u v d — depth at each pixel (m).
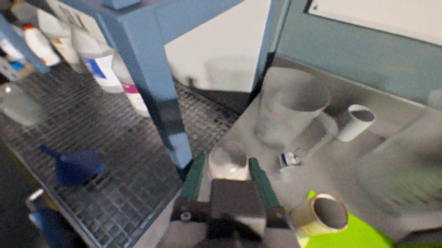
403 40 0.305
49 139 0.556
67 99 0.666
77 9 0.162
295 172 0.361
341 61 0.379
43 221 0.462
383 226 0.305
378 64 0.346
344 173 0.363
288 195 0.332
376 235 0.295
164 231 0.291
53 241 0.434
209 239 0.090
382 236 0.294
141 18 0.144
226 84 0.575
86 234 0.405
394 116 0.376
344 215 0.185
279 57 0.439
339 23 0.339
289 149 0.395
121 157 0.525
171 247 0.090
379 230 0.301
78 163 0.468
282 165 0.333
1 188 1.160
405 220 0.312
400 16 0.284
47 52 0.919
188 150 0.354
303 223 0.207
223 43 0.471
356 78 0.384
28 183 1.184
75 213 0.437
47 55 0.928
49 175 0.492
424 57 0.304
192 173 0.180
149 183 0.517
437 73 0.308
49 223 0.463
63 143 0.549
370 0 0.291
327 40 0.368
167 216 0.305
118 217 0.460
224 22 0.427
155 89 0.196
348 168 0.370
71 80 0.792
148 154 0.576
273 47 0.450
